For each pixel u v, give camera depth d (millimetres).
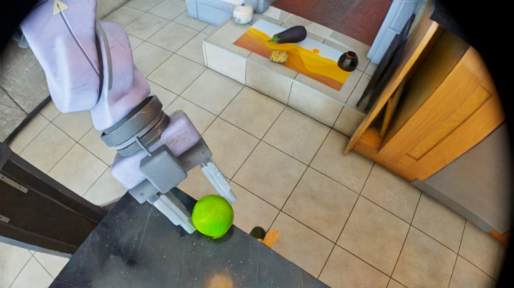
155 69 1732
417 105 963
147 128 215
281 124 1526
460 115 829
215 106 1584
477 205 1084
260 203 1315
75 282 309
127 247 330
